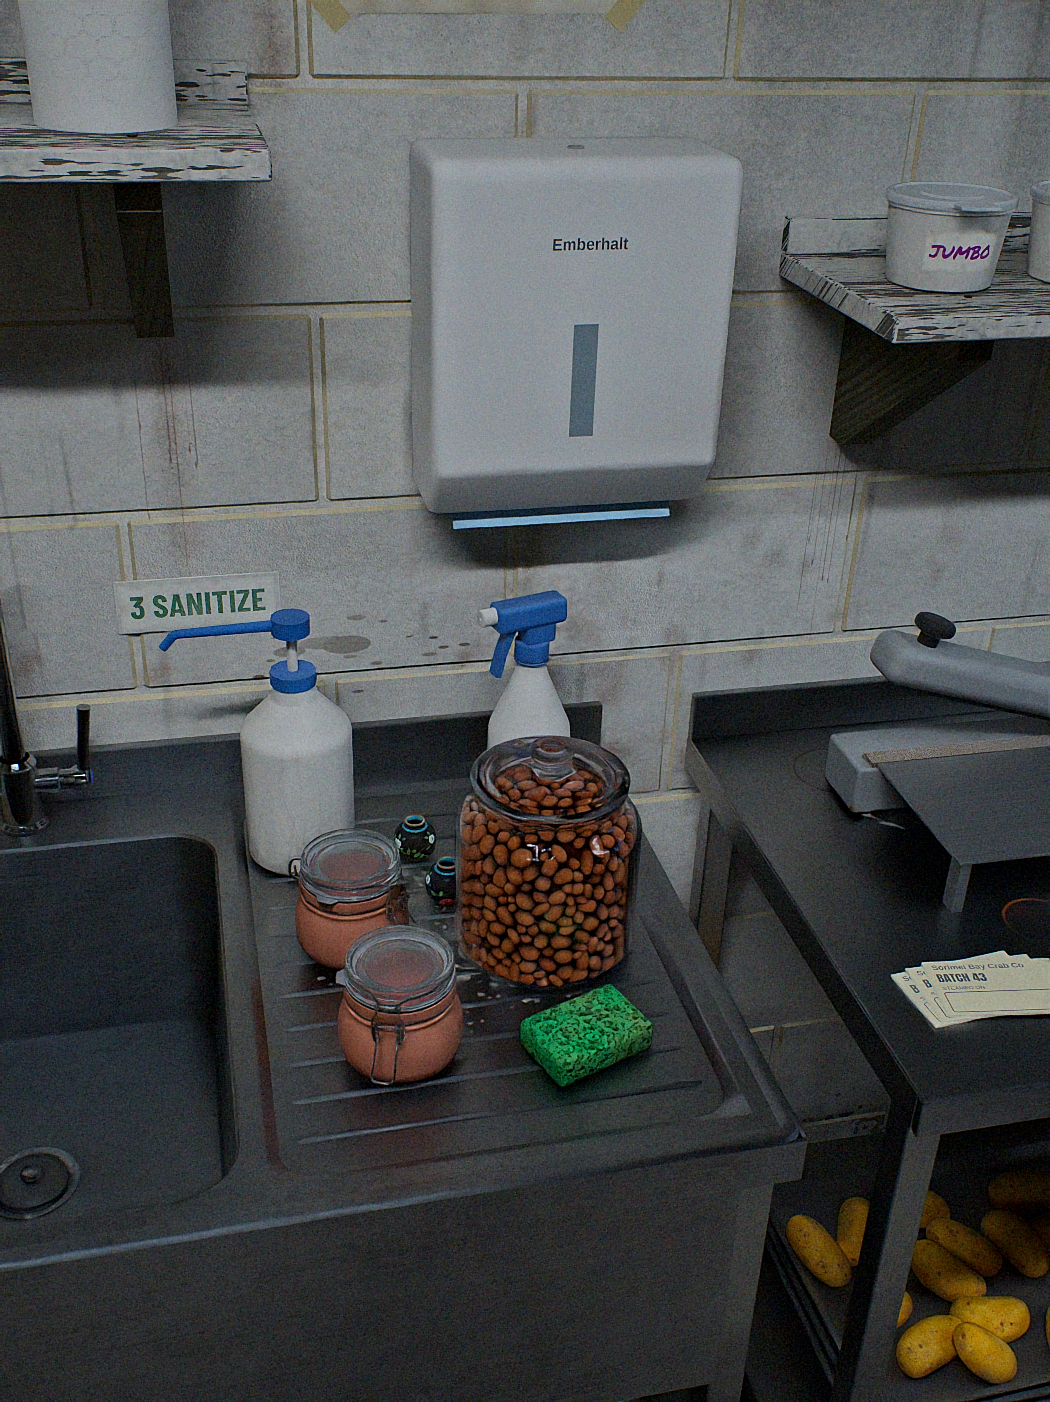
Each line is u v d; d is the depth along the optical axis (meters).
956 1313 1.754
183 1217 1.090
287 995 1.318
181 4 1.251
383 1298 1.162
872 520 1.661
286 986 1.332
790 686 1.733
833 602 1.703
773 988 1.989
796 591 1.684
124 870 1.536
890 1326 1.417
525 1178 1.130
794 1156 1.184
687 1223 1.203
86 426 1.406
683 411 1.398
